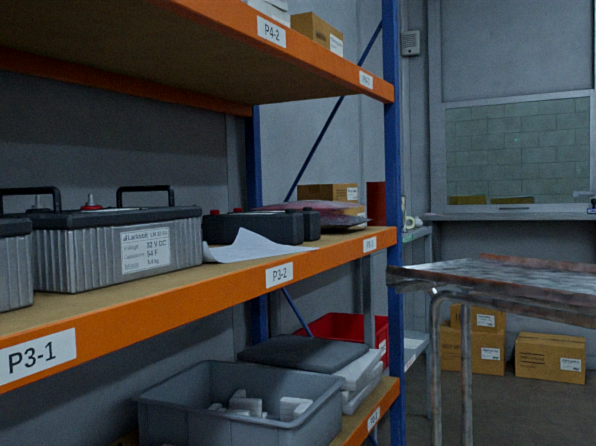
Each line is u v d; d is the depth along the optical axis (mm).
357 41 2905
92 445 1270
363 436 1361
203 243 909
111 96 1325
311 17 1303
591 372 3308
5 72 1073
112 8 821
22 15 840
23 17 850
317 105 2437
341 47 1479
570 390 3036
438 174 3627
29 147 1121
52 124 1172
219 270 845
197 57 1138
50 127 1167
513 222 3496
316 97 1689
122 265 747
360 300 2830
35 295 681
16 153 1094
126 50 1064
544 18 3346
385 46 1616
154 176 1464
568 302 979
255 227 1200
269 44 929
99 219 707
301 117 2288
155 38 988
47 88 1161
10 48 1024
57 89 1184
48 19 863
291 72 1314
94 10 828
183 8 725
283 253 1035
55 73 1114
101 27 913
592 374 3274
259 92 1571
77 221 676
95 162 1279
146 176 1436
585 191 3267
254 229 1201
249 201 1846
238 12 841
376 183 2189
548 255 3422
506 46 3447
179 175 1559
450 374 3351
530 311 1155
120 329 615
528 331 3500
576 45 3283
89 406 1262
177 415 1182
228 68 1250
